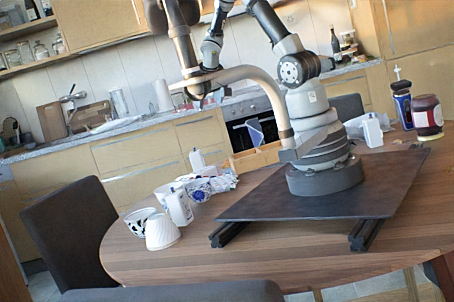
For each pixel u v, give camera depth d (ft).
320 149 3.191
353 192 3.097
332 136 3.184
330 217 2.794
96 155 9.991
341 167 3.217
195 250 3.180
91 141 9.962
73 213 5.116
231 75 2.422
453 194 2.919
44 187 10.217
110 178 9.899
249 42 11.174
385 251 2.445
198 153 5.337
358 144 4.788
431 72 9.270
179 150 9.883
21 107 11.802
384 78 9.342
